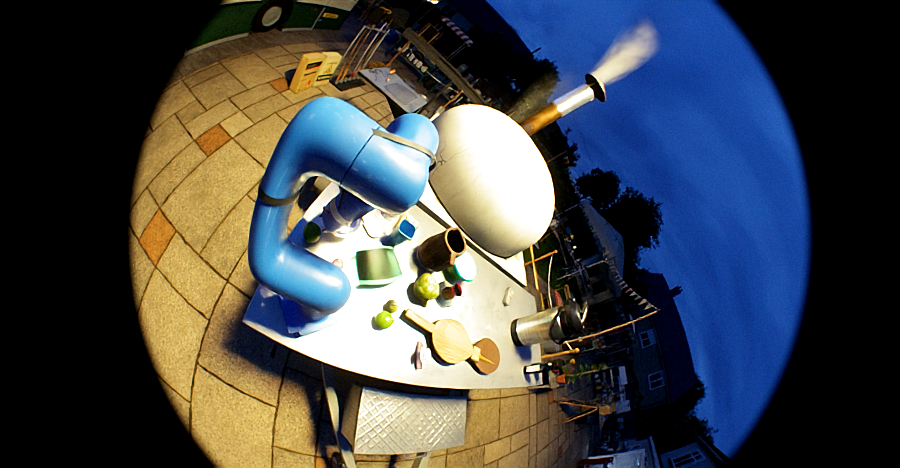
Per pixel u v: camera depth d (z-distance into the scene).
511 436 1.733
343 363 0.366
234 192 0.708
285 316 0.263
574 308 0.863
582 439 3.247
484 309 0.933
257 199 0.120
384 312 0.492
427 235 0.842
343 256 0.503
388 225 0.691
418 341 0.561
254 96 0.832
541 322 0.927
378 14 1.190
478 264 1.064
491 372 0.724
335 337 0.385
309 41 1.531
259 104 0.900
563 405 3.181
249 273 0.717
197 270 0.369
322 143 0.127
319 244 0.452
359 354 0.413
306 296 0.195
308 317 0.288
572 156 14.896
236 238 0.685
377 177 0.167
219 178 0.589
